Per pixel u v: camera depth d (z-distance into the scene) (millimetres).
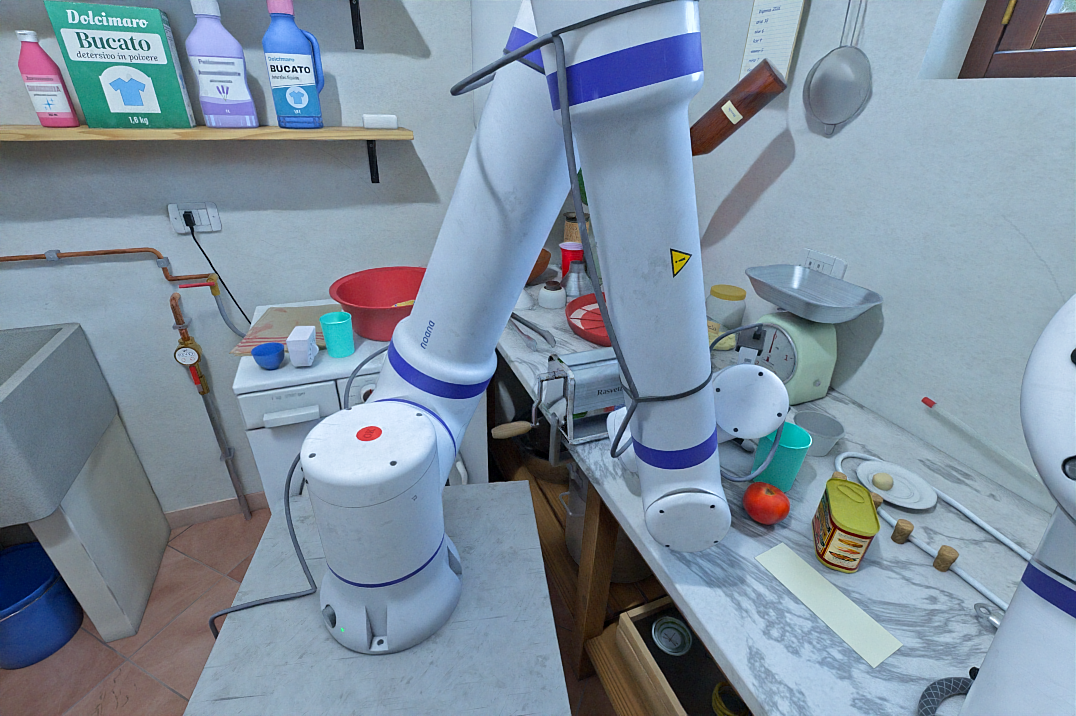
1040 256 743
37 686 1296
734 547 697
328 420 601
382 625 627
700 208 1431
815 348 996
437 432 654
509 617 678
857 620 601
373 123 1331
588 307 1481
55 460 1175
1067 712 131
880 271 973
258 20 1245
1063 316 130
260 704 571
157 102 1132
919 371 932
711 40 1293
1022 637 150
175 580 1594
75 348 1334
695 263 448
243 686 588
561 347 1247
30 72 1045
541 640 650
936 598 632
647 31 342
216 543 1730
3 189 1208
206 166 1342
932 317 897
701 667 1121
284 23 1165
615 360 935
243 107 1207
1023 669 145
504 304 628
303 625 658
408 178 1550
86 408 1340
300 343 1122
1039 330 757
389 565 582
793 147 1113
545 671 615
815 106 1048
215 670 603
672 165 400
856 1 936
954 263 851
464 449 1419
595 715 1280
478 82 531
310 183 1455
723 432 676
